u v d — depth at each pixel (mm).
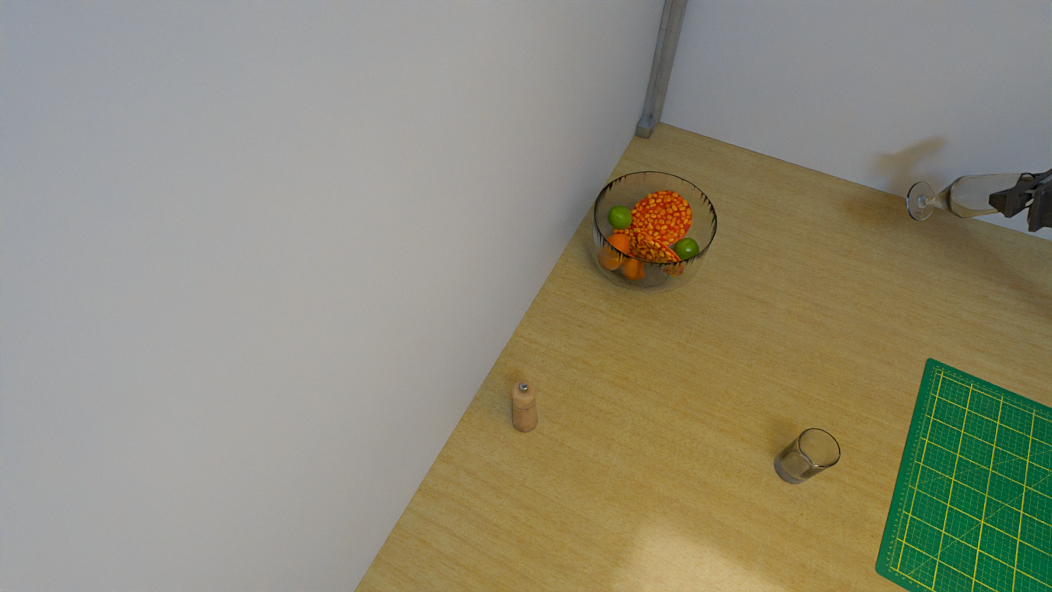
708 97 1339
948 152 1173
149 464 389
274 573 617
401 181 535
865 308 1137
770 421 1013
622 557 897
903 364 1068
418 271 642
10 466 303
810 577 874
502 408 1041
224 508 487
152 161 304
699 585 872
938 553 887
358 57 415
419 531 927
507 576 887
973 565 877
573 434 1011
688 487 954
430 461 969
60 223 276
